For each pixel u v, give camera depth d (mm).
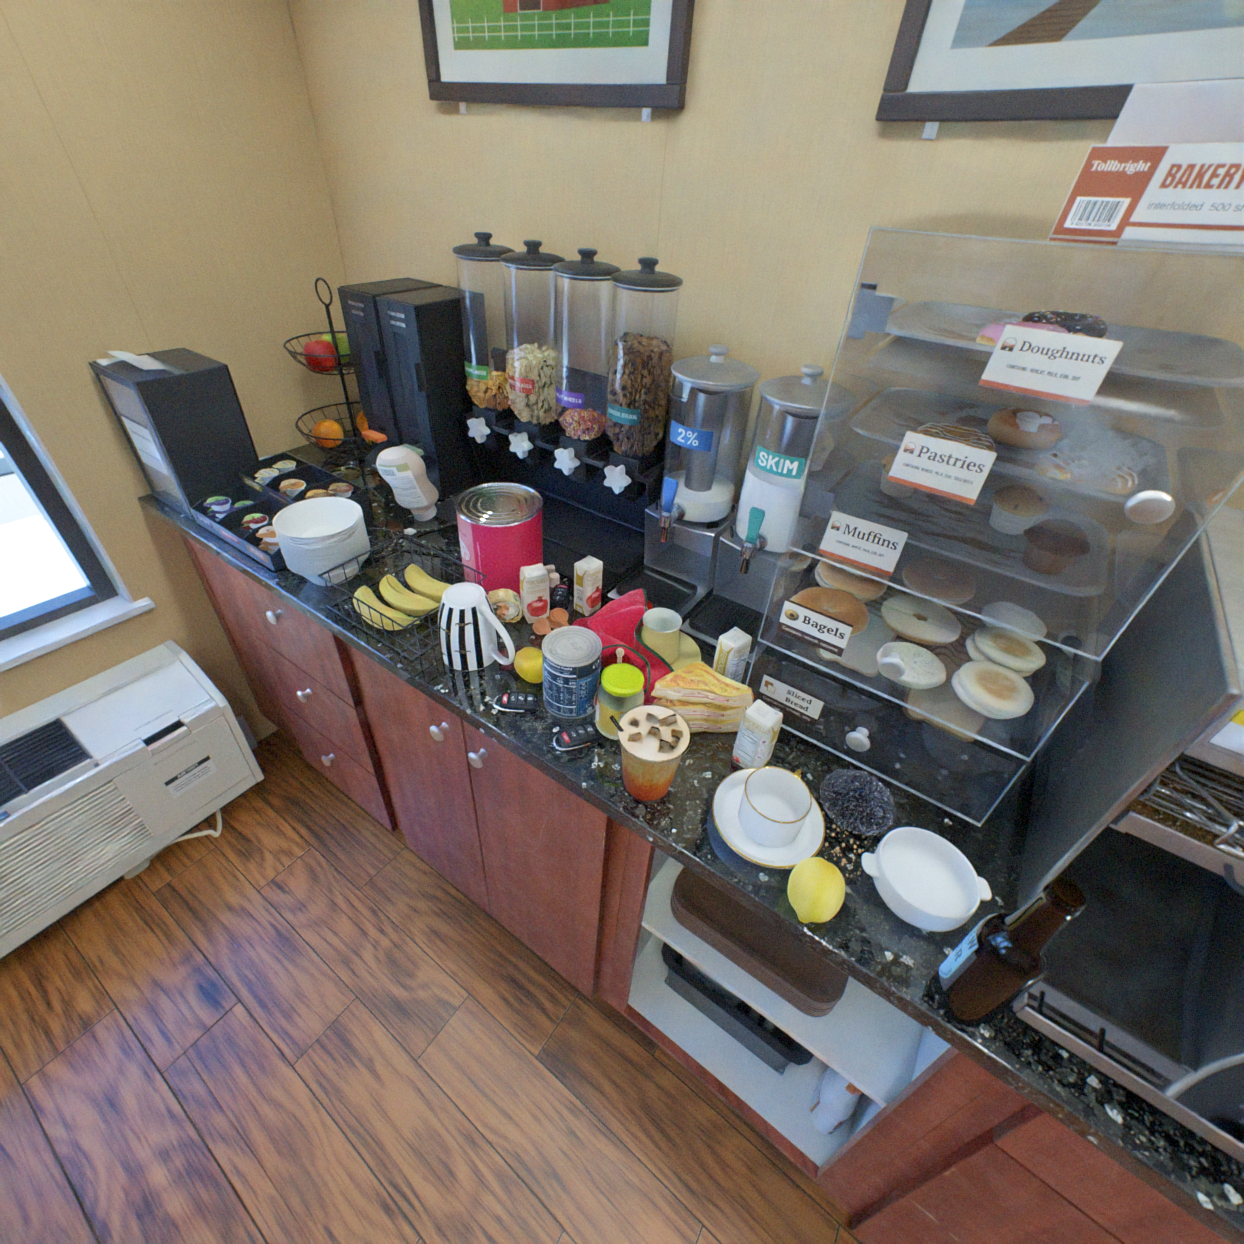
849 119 827
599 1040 1330
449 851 1384
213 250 1328
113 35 1106
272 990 1380
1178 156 482
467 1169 1162
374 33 1194
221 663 1718
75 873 1401
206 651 1668
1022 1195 722
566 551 1271
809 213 905
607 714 845
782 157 892
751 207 947
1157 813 589
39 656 1360
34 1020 1330
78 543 1385
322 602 1111
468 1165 1166
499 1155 1179
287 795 1778
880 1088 911
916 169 811
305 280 1505
